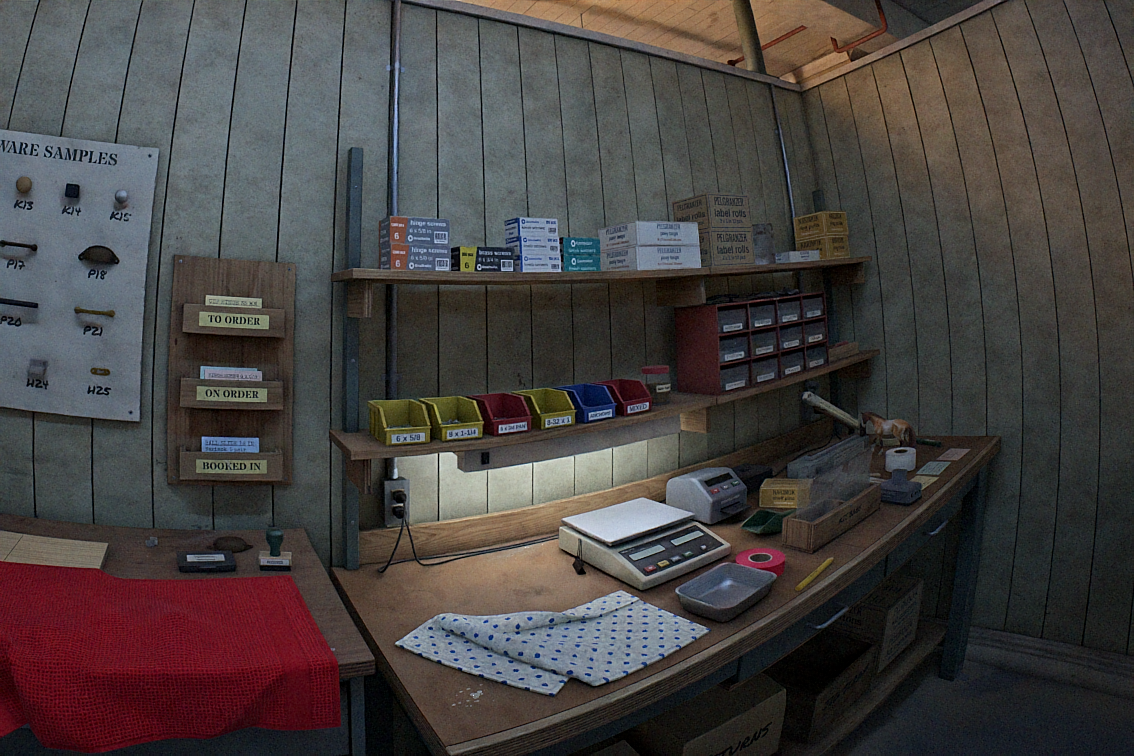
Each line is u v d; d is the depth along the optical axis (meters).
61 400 1.008
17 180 1.087
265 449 1.138
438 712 0.557
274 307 1.248
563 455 1.190
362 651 0.607
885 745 0.731
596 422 1.208
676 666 0.606
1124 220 0.938
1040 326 1.147
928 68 1.692
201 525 1.043
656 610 0.792
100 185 1.180
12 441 0.950
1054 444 0.981
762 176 2.004
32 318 1.038
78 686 0.429
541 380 1.439
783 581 0.794
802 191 2.083
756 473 1.352
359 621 0.844
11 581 0.588
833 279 1.890
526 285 1.509
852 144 1.999
